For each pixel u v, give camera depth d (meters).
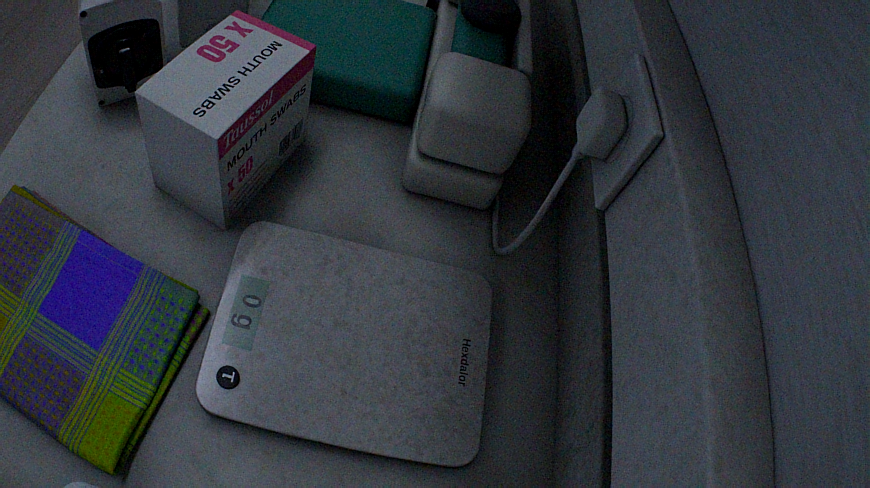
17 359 0.326
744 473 0.200
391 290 0.447
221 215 0.435
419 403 0.402
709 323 0.239
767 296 0.252
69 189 0.430
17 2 1.713
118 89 0.478
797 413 0.205
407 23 0.588
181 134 0.372
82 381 0.341
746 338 0.240
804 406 0.201
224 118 0.367
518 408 0.438
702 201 0.283
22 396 0.309
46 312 0.355
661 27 0.386
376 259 0.458
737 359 0.232
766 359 0.240
